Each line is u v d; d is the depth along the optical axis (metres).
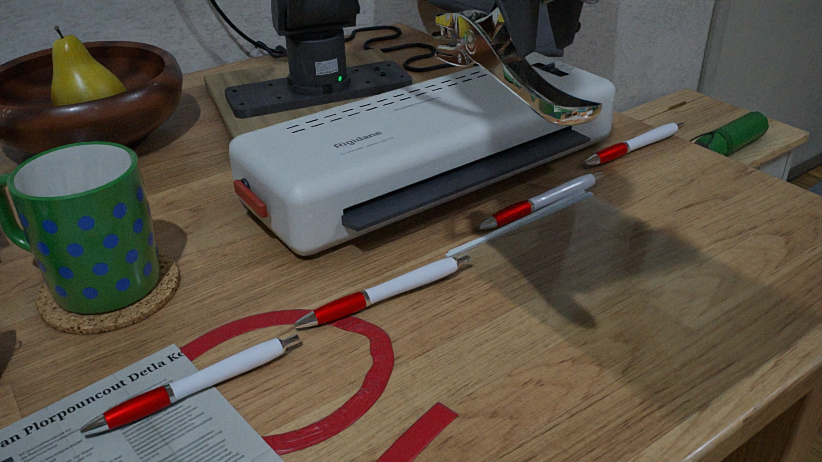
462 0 1.011
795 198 0.625
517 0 0.315
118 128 0.673
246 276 0.550
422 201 0.571
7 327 0.507
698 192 0.638
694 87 1.634
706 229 0.588
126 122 0.675
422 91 0.673
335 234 0.561
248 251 0.578
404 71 0.834
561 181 0.660
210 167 0.700
